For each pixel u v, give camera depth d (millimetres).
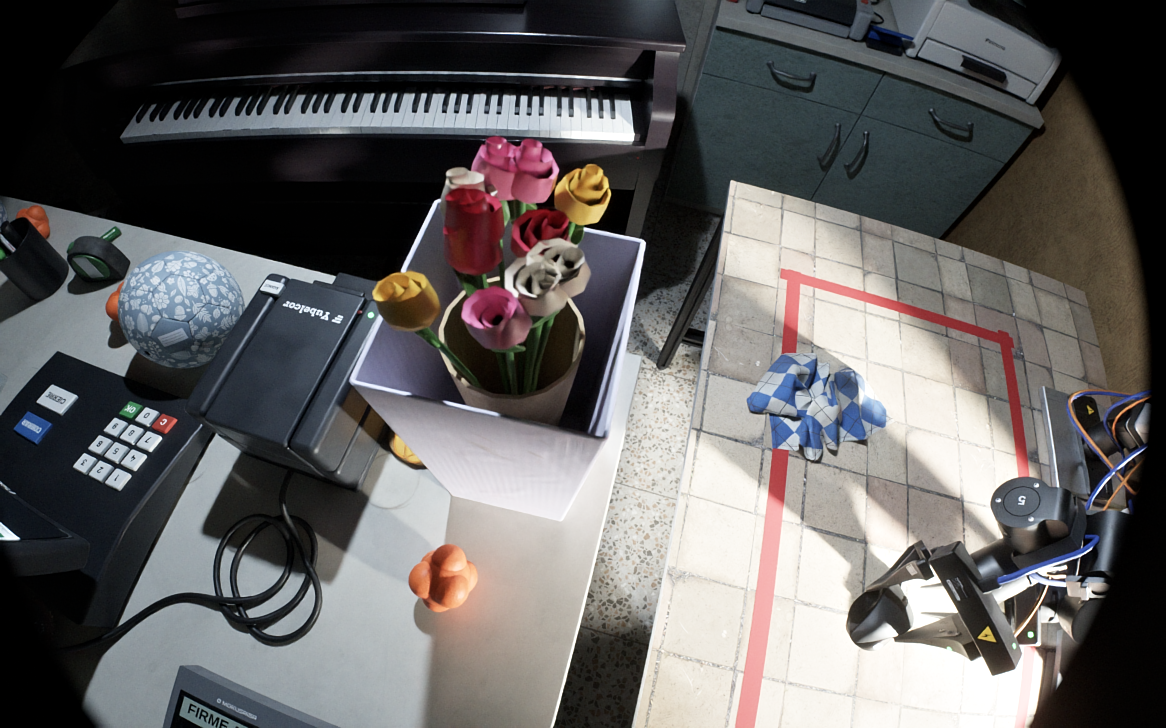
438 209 356
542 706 462
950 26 1166
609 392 308
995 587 398
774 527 704
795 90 1443
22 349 606
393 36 969
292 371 462
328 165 1163
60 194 1944
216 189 1623
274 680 457
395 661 474
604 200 286
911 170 1538
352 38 968
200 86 1105
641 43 988
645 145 1121
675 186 1882
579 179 285
